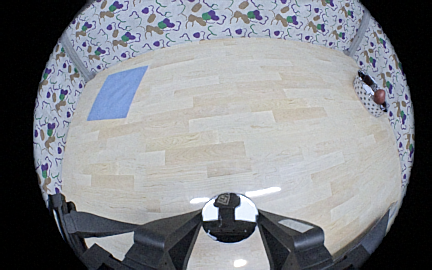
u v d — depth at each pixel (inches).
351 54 17.54
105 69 17.05
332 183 9.64
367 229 6.76
